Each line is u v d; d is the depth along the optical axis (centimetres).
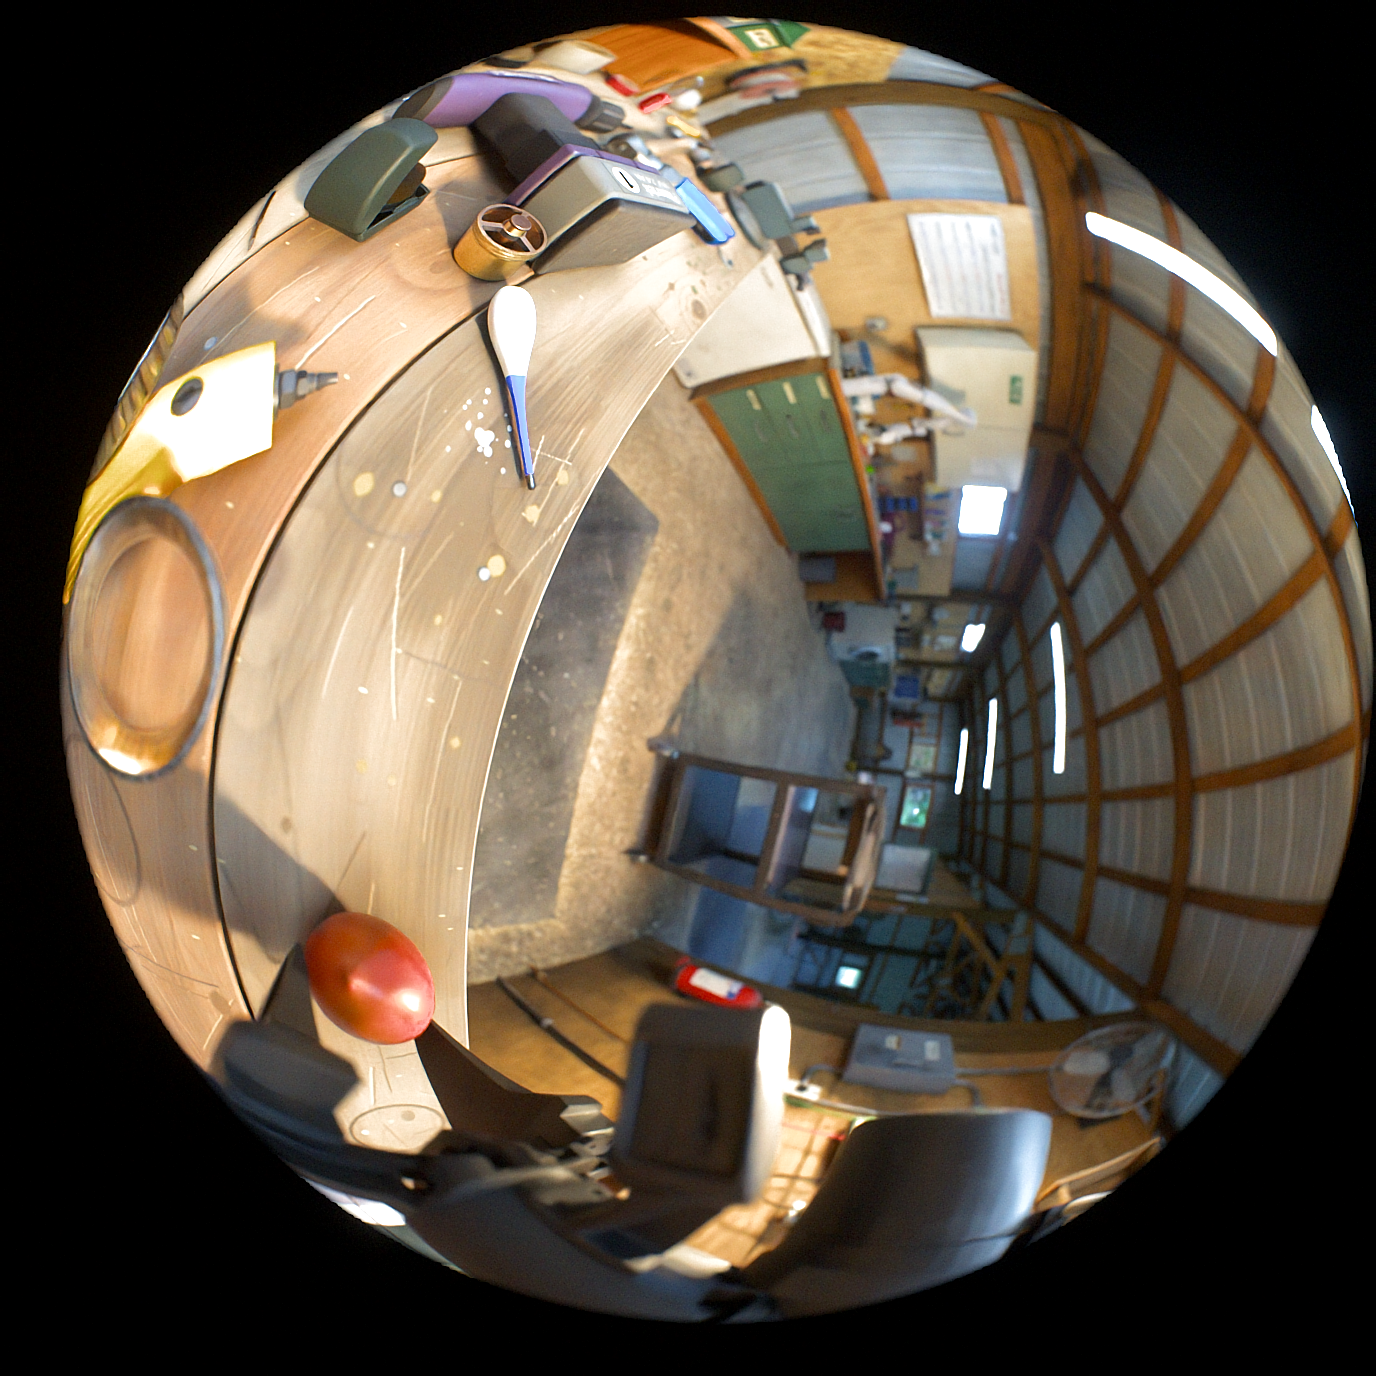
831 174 48.1
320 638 8.1
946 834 657.8
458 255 6.4
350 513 8.4
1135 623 124.2
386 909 9.4
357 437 7.5
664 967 138.8
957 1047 68.0
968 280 76.2
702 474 190.5
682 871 145.2
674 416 161.9
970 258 63.0
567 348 15.4
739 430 182.3
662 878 184.0
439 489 11.8
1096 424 107.4
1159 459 64.1
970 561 326.6
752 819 292.9
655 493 158.1
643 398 22.3
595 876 139.6
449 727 13.7
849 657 500.6
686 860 168.3
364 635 9.9
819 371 132.5
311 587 7.5
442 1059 5.3
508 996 79.7
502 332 10.4
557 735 122.9
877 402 184.1
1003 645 432.1
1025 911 219.8
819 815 554.0
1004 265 55.9
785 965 547.3
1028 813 311.3
